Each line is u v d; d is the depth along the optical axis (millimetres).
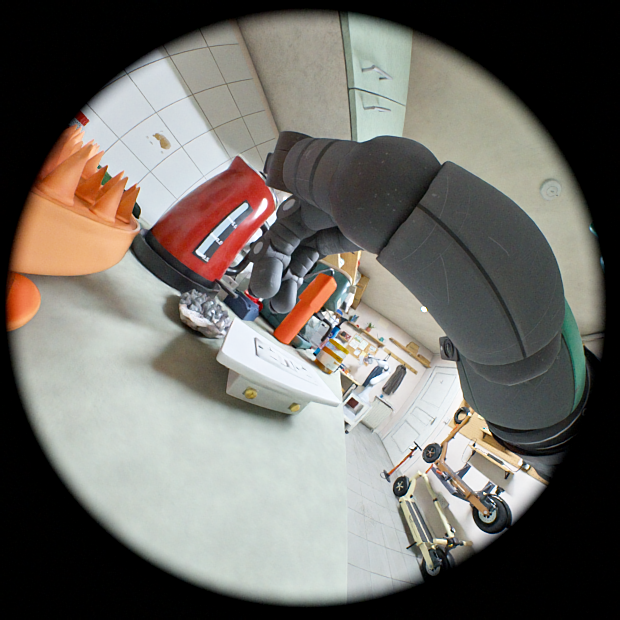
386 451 1386
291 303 92
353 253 1108
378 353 2652
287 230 65
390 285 1878
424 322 1839
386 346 2652
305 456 59
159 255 100
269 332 350
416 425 1341
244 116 143
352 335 2936
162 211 193
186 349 75
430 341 2060
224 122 131
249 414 70
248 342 91
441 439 767
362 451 1186
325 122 167
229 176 121
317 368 365
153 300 75
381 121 158
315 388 101
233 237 166
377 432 2004
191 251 125
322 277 367
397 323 2636
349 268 1367
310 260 94
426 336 2066
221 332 115
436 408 1235
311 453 64
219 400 63
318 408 142
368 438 1638
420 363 2288
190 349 79
